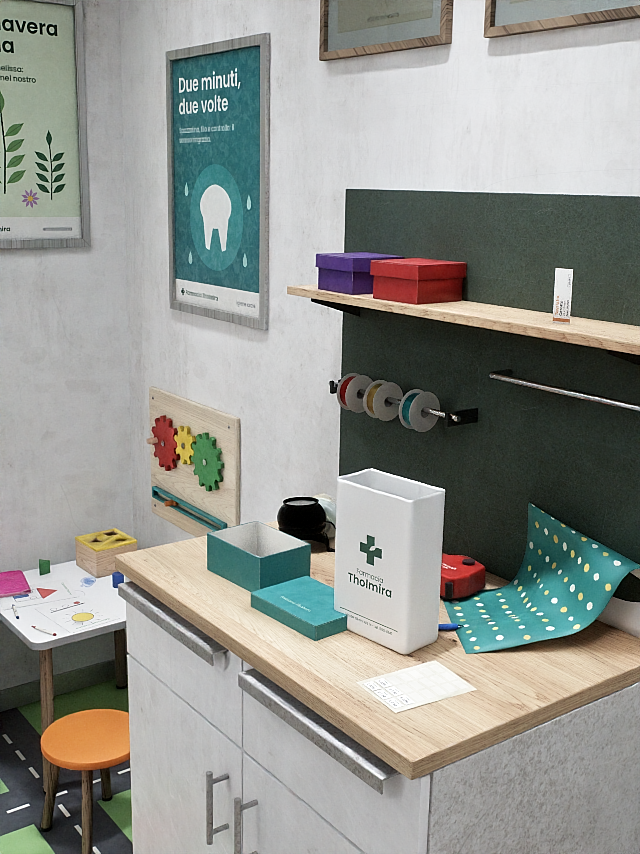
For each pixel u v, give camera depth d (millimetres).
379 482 1710
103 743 2501
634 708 1611
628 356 1544
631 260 1613
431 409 1937
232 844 1802
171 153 2791
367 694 1487
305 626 1670
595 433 1714
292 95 2326
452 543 2040
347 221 2185
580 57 1670
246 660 1638
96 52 2940
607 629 1723
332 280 2031
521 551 1888
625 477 1675
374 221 2112
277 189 2421
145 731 2051
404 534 1568
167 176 2823
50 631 2658
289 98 2336
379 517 1603
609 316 1661
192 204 2747
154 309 3013
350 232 2181
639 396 1633
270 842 1690
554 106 1726
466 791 1398
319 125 2258
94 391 3148
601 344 1496
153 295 3007
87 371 3121
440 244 1961
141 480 3231
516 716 1435
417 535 1574
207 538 1936
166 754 1983
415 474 2106
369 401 2041
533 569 1828
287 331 2461
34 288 2969
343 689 1501
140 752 2085
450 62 1910
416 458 2097
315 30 2228
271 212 2453
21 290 2947
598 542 1699
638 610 1686
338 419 2337
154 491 3094
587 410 1722
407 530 1563
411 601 1593
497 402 1890
